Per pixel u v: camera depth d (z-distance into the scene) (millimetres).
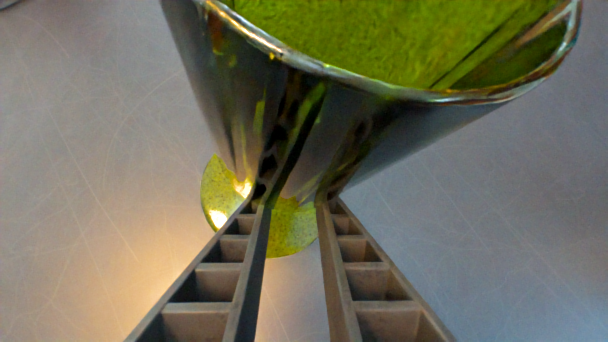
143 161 282
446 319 246
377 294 93
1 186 271
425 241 265
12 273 248
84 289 246
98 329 237
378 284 92
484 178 285
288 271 254
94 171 277
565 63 330
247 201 132
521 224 272
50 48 318
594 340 244
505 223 272
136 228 262
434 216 272
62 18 331
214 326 74
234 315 71
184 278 83
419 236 266
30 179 273
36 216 263
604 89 320
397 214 272
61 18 331
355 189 278
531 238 268
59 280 247
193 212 268
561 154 295
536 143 298
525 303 251
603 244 269
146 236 260
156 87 307
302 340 238
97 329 237
